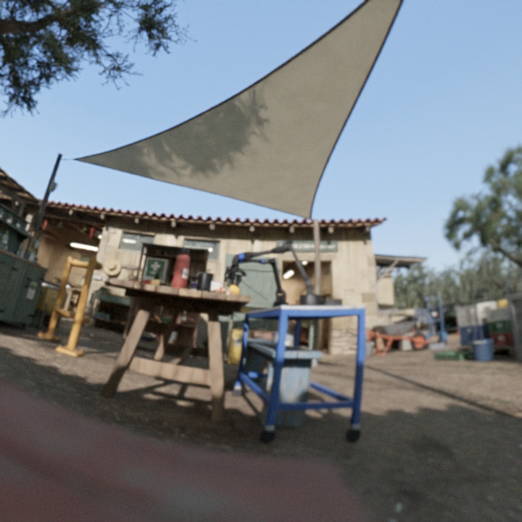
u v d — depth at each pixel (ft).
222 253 21.148
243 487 0.391
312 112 8.608
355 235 18.055
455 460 1.198
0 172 20.846
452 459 1.232
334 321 15.156
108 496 0.369
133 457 0.547
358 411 2.562
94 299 20.464
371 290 15.254
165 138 11.908
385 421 2.728
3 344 6.984
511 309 4.660
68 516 0.278
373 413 3.216
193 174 13.261
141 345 14.591
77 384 5.141
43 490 0.342
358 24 6.146
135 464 0.508
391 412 3.047
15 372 4.862
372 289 15.244
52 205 26.880
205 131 10.843
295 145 9.883
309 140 9.513
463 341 6.844
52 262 43.573
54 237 39.352
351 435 2.371
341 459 1.919
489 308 6.537
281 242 19.963
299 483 0.373
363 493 1.209
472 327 6.586
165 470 0.485
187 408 4.501
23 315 10.586
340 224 17.906
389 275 20.772
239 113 9.636
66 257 43.492
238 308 5.018
